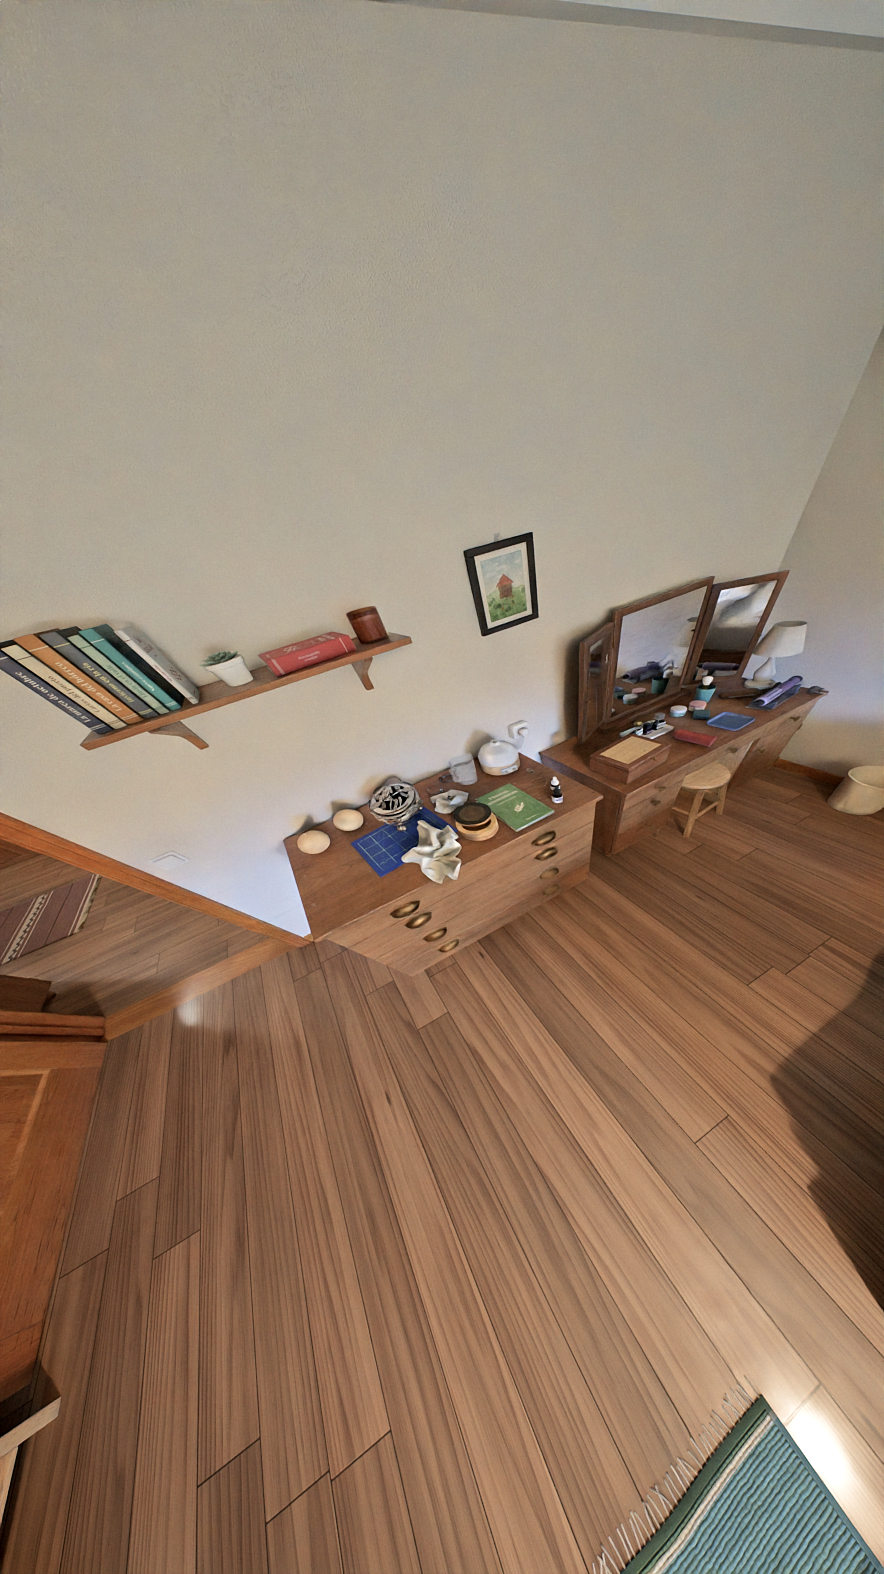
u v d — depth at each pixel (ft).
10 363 1.599
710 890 5.187
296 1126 4.004
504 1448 2.386
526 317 2.242
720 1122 3.353
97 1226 3.688
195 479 2.069
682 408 3.027
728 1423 2.301
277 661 2.400
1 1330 3.031
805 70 2.087
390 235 1.823
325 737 3.568
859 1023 3.701
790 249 2.629
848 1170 2.985
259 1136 4.002
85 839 3.161
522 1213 3.168
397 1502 2.321
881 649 4.735
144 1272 3.363
